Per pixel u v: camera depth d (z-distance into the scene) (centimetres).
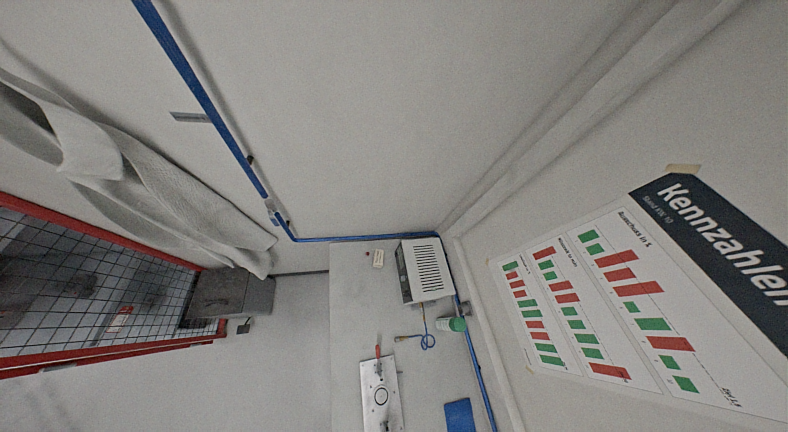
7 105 23.6
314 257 132.8
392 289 100.7
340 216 87.9
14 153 36.0
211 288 105.6
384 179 69.6
